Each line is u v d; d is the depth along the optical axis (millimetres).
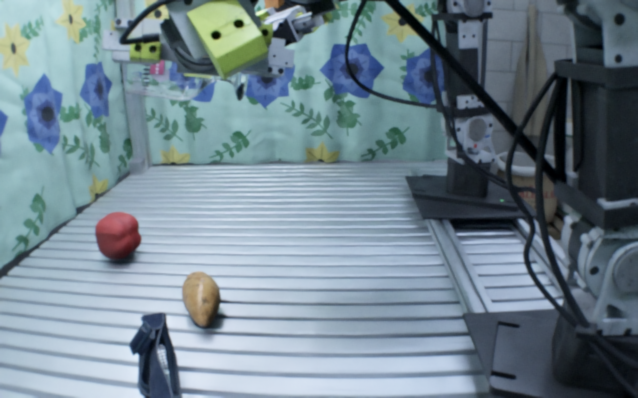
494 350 425
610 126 276
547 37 2530
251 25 289
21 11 702
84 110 963
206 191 1032
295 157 1225
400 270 674
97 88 999
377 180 1069
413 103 839
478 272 656
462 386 439
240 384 456
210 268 695
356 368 477
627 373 334
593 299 370
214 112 1205
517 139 350
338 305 604
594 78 279
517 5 2477
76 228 848
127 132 1187
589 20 278
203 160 1246
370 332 536
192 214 904
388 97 861
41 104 791
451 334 529
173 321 563
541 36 2532
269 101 1189
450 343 507
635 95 263
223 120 1211
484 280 634
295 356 510
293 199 967
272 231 819
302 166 1195
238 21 295
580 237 339
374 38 1106
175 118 1214
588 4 257
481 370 462
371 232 803
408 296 607
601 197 309
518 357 411
